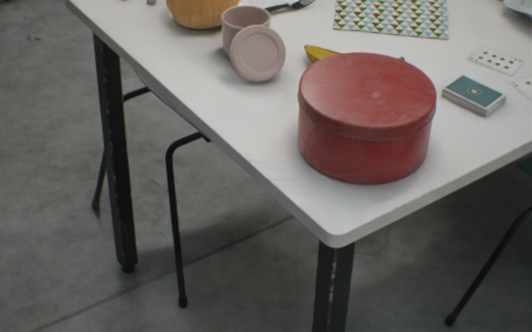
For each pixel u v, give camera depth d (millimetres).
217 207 2388
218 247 2268
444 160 1354
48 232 2298
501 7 1747
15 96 2788
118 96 1883
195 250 2258
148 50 1592
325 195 1287
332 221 1243
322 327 1421
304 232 2317
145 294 2135
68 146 2587
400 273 2202
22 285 2146
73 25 3142
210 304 2114
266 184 1324
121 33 1638
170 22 1671
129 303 2111
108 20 1676
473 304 2119
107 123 1911
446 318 2060
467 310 2104
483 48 1616
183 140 1961
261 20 1574
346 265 1344
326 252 1329
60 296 2122
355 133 1251
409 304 2120
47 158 2542
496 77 1542
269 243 2283
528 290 2155
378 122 1248
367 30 1655
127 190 2037
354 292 2151
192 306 2108
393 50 1604
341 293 1377
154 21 1674
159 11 1705
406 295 2143
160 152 2571
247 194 2432
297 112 1447
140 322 2064
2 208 2368
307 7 1724
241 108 1454
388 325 2067
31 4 3268
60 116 2705
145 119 2697
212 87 1500
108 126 1913
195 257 2238
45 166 2513
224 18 1551
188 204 2396
